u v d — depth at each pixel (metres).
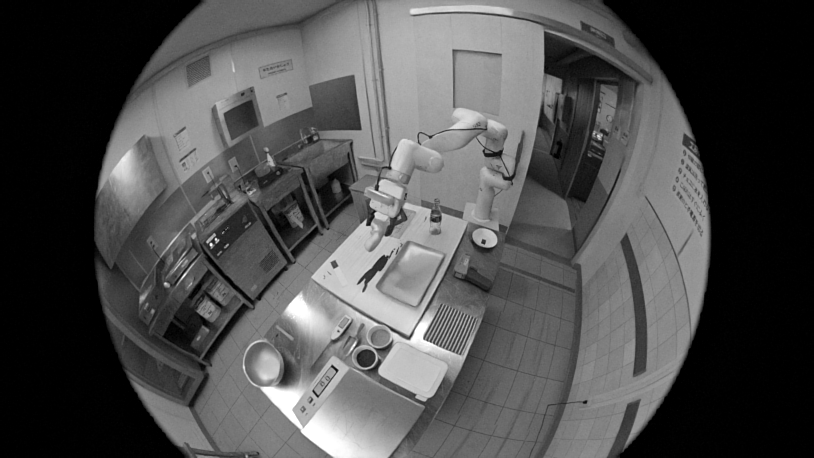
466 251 0.854
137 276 0.503
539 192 2.615
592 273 1.233
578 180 2.265
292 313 0.683
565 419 0.572
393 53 1.189
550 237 1.963
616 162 0.975
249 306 1.488
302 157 2.074
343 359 0.564
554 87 3.371
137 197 0.392
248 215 1.295
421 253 0.823
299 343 0.596
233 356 1.162
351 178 2.540
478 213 1.096
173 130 0.641
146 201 0.495
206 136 1.014
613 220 1.027
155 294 0.546
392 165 0.587
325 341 0.608
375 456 0.267
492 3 0.531
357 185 1.973
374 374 0.528
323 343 0.602
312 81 1.703
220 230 1.083
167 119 0.519
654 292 0.361
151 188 0.521
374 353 0.567
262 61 1.096
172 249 0.945
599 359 0.652
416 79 1.302
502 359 1.175
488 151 0.808
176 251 0.828
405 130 1.709
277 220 2.179
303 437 0.772
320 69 1.547
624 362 0.393
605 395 0.384
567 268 1.637
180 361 0.624
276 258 1.693
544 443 0.548
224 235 1.126
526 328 1.310
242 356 1.185
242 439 0.567
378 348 0.575
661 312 0.249
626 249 0.758
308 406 0.388
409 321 0.627
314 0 0.663
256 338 1.337
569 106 2.311
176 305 0.735
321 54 1.393
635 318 0.462
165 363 0.425
